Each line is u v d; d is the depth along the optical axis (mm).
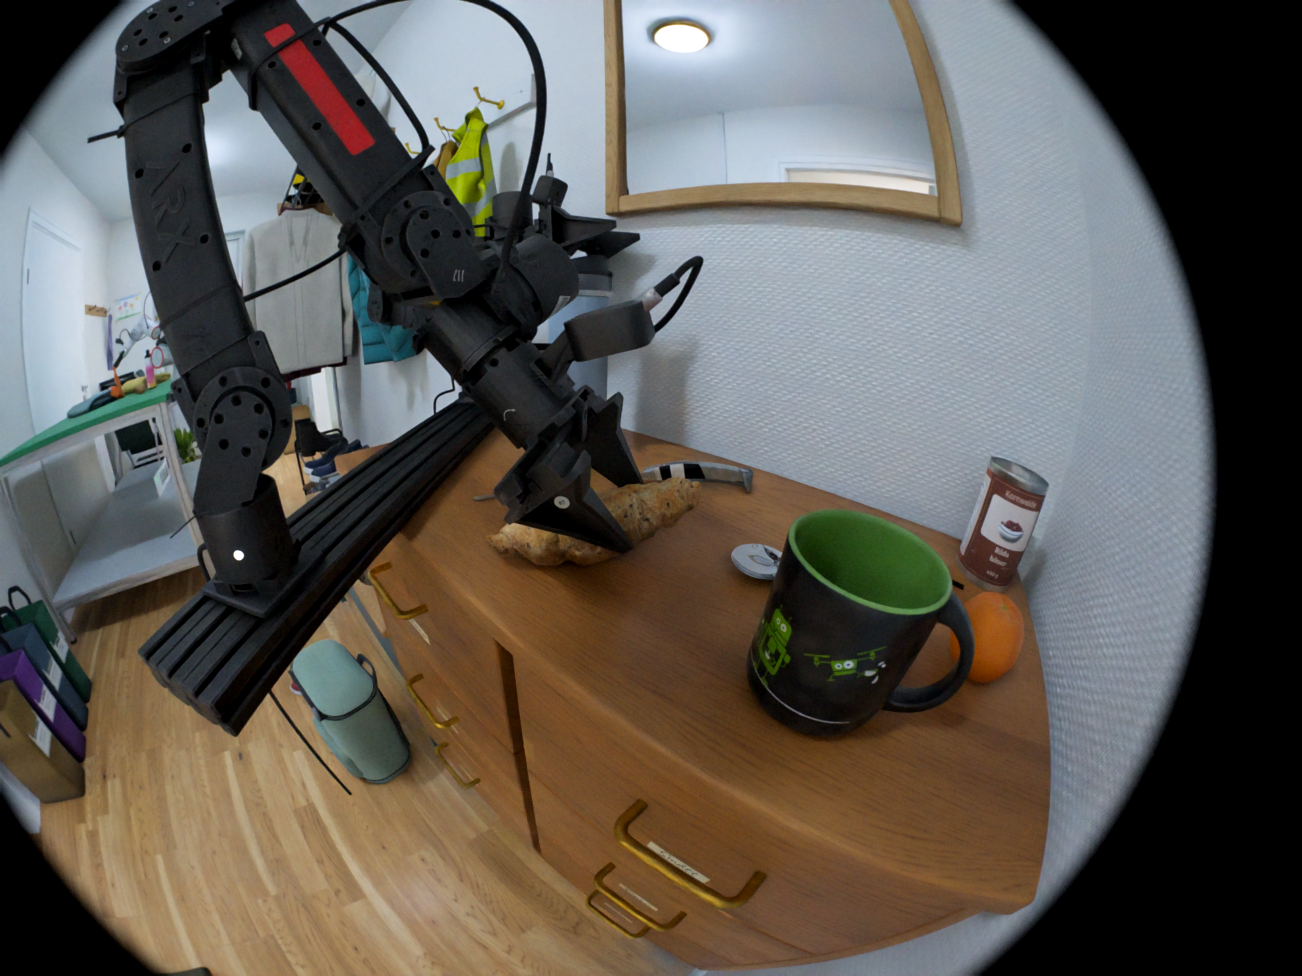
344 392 1976
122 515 1332
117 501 1347
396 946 341
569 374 510
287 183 2447
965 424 293
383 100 1027
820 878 110
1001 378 245
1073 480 173
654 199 476
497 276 226
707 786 144
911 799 98
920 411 333
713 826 164
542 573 297
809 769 135
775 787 131
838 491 434
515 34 531
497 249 227
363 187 168
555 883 544
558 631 240
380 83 1025
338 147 148
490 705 351
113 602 1010
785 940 130
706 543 334
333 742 691
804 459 460
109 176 812
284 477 2480
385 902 440
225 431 155
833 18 181
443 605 352
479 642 313
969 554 245
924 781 104
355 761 681
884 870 73
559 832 364
